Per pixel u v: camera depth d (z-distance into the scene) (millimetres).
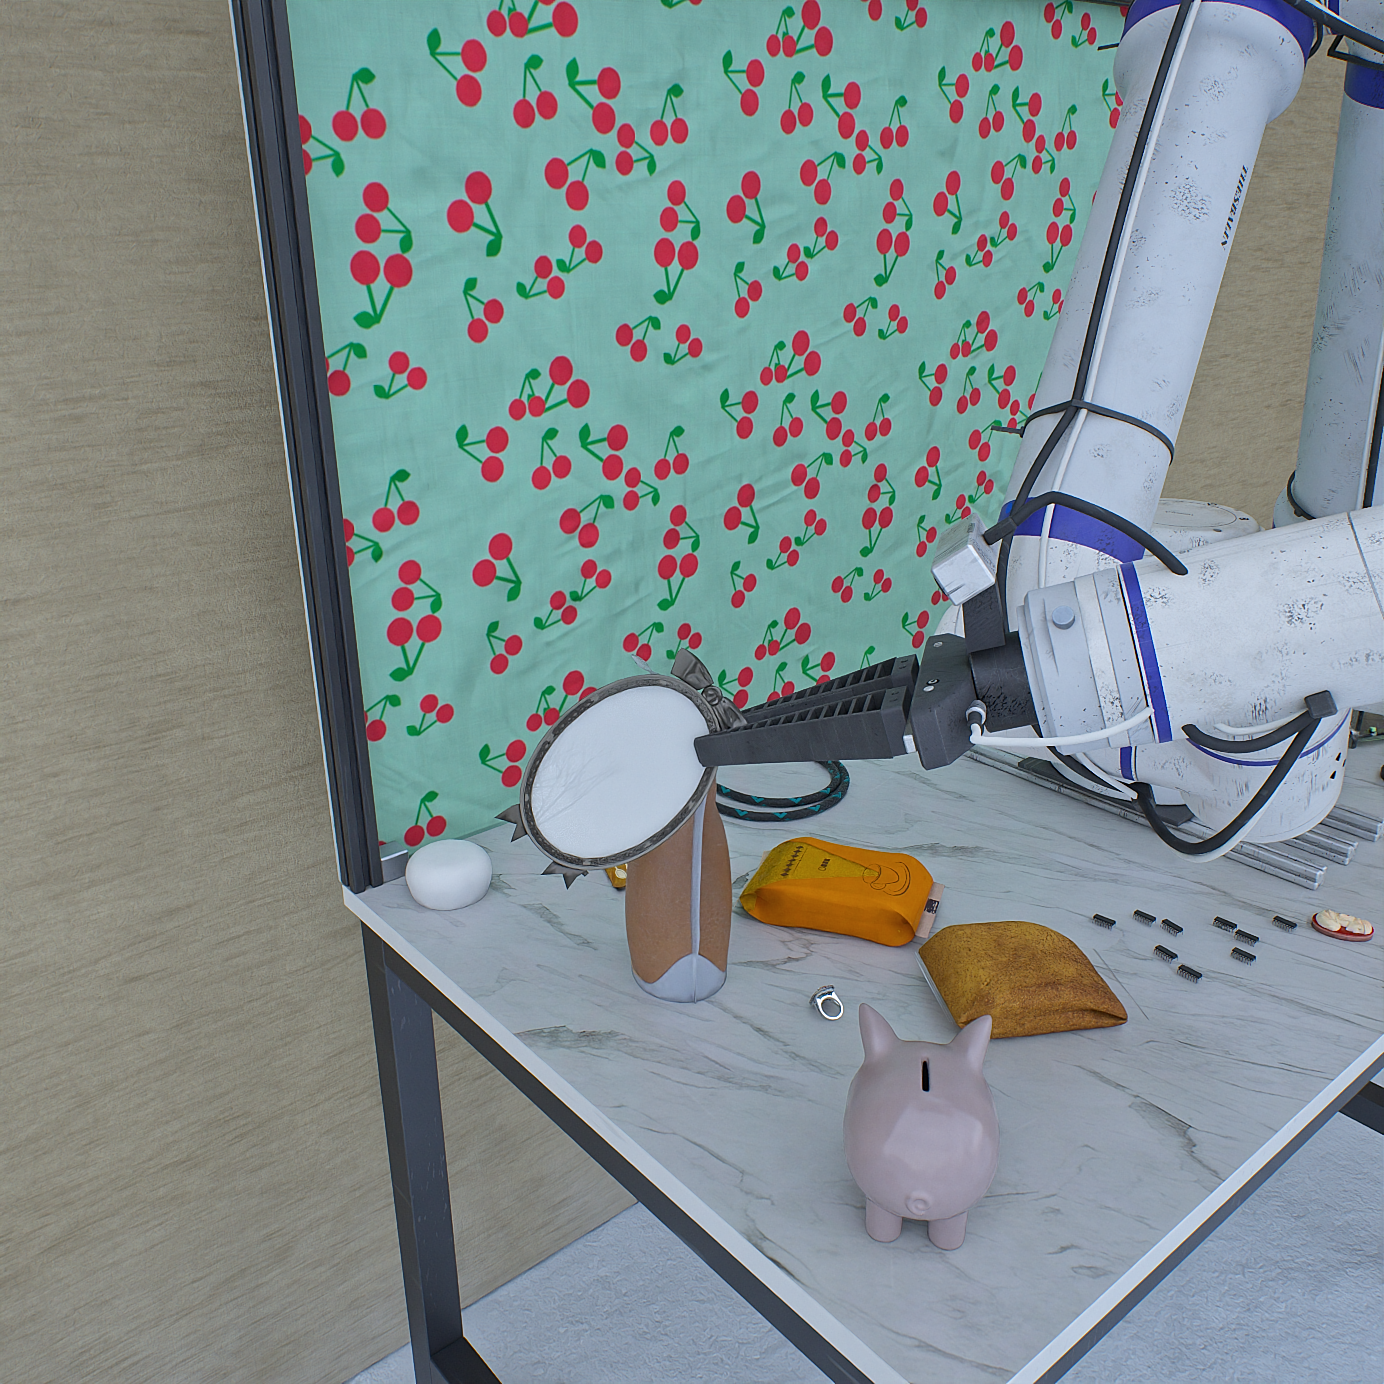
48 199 1033
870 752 698
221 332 1152
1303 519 1138
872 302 1455
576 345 1213
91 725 1181
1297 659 624
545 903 1186
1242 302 2289
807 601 1534
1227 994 1053
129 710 1200
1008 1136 899
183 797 1261
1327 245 997
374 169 1036
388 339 1088
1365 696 636
